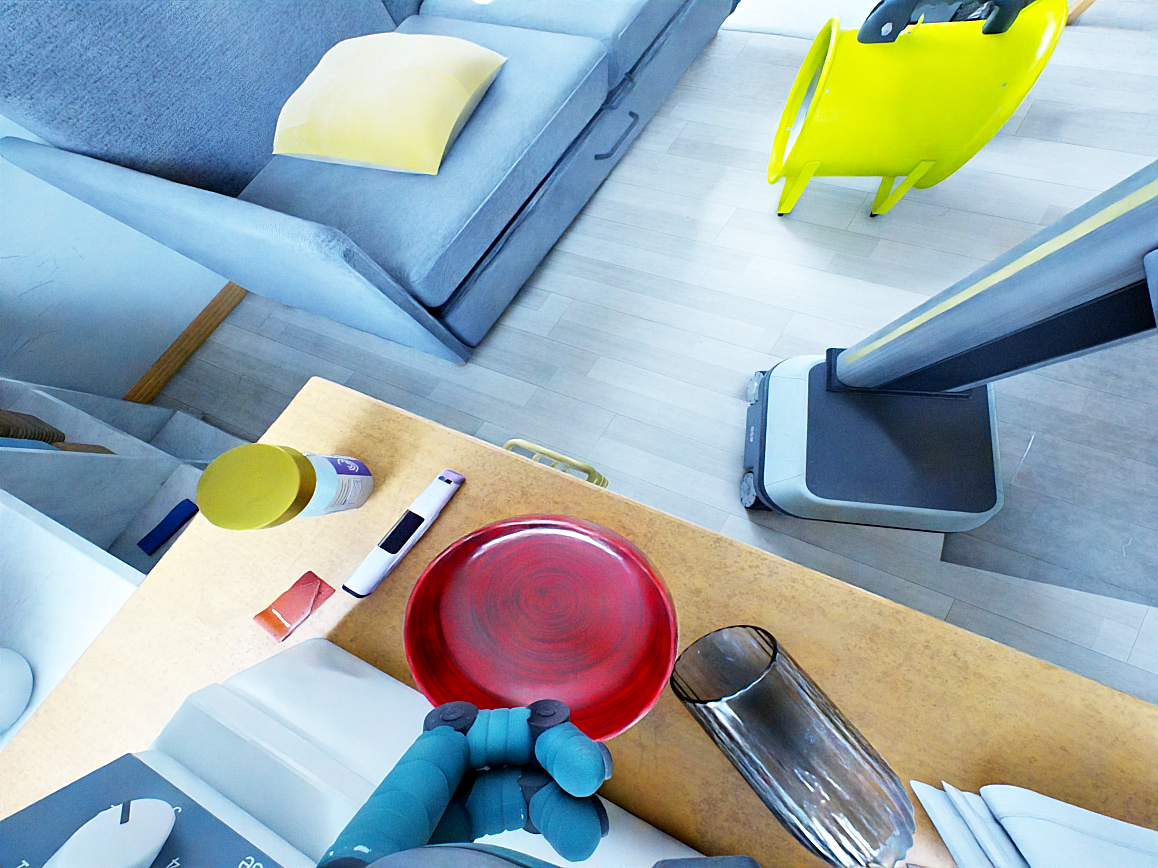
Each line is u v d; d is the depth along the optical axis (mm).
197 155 781
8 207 820
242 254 721
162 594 277
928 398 708
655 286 1111
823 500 687
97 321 1033
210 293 1215
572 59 790
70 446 709
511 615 232
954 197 1065
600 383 1056
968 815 180
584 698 205
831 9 1286
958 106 776
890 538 874
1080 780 191
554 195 956
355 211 750
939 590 837
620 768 216
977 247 1021
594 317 1110
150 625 272
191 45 706
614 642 218
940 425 693
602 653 217
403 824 63
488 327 1038
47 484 588
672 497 956
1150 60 1096
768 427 787
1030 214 1025
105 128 678
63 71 617
